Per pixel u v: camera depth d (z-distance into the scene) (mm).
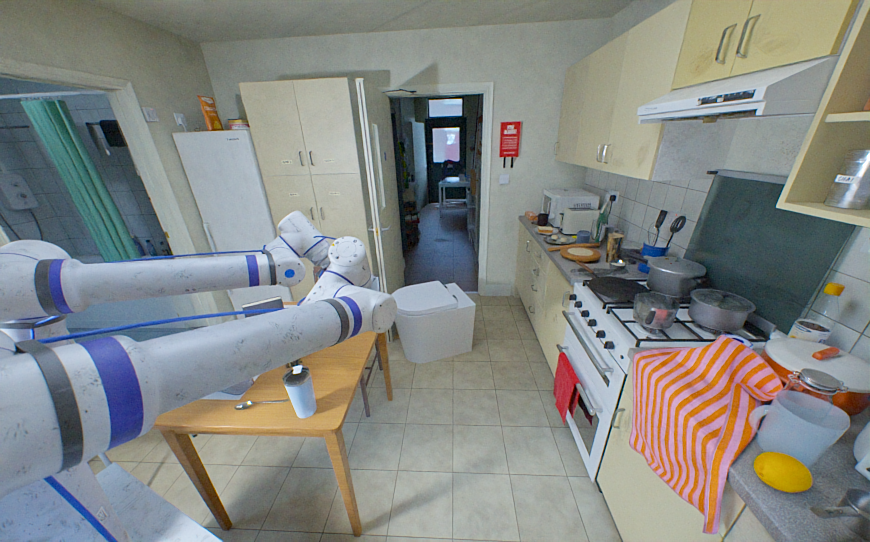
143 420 348
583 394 1436
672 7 1276
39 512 385
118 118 2065
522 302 3255
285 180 2452
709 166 1406
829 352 854
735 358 928
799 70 767
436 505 1495
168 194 2291
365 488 1580
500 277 3355
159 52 2244
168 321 470
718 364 940
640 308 1215
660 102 1195
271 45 2580
